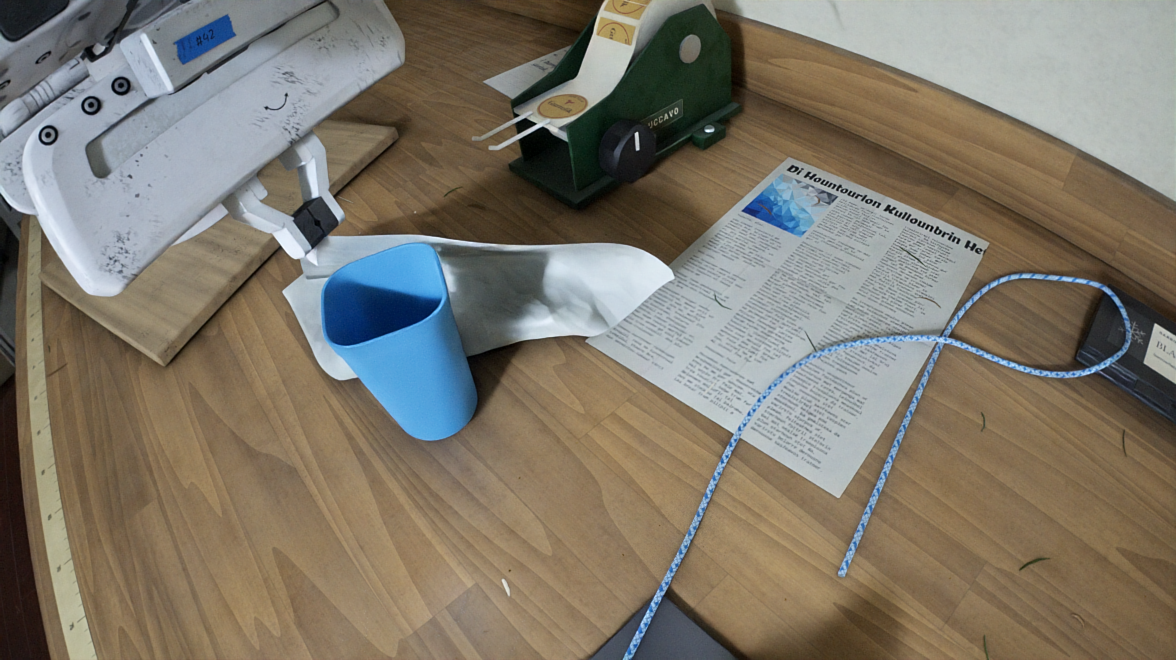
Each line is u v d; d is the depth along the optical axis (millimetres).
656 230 458
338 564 311
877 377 352
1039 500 287
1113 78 326
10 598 1209
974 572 270
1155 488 276
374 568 309
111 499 349
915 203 452
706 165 506
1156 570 247
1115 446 298
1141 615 234
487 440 355
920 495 301
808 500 309
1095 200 371
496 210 495
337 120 648
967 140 434
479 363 393
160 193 214
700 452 335
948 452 315
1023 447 309
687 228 456
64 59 205
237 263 471
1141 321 332
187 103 222
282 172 558
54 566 316
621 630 274
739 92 584
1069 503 282
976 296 379
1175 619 227
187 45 174
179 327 429
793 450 329
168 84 173
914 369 352
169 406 398
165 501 345
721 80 521
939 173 475
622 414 357
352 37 279
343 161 552
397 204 519
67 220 185
